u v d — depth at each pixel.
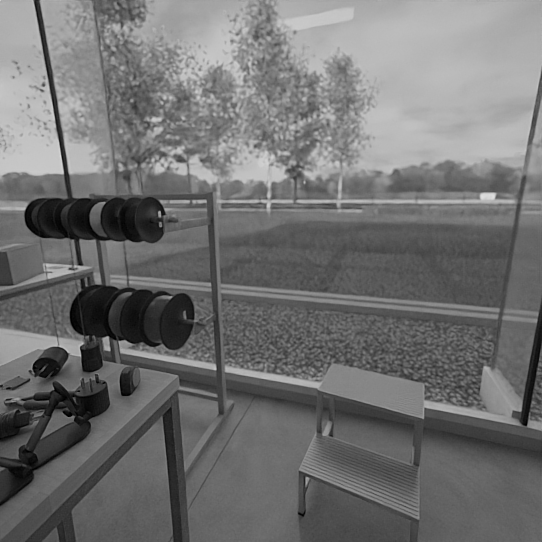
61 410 0.727
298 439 1.737
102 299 1.714
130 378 0.774
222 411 1.876
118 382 0.832
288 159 35.473
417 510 1.123
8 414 0.649
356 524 1.294
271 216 18.744
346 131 22.685
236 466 1.566
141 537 1.255
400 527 1.285
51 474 0.563
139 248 8.622
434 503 1.384
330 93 23.293
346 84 21.523
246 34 18.581
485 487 1.462
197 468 1.557
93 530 1.286
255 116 18.195
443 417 1.779
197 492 1.434
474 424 1.735
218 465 1.573
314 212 25.950
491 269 5.829
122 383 0.771
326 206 31.493
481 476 1.517
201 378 2.255
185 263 6.510
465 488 1.455
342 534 1.258
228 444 1.704
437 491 1.438
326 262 6.715
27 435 0.655
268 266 6.348
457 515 1.336
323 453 1.364
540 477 1.520
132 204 1.307
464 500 1.400
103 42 14.904
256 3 16.022
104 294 1.725
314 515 1.329
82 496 0.593
